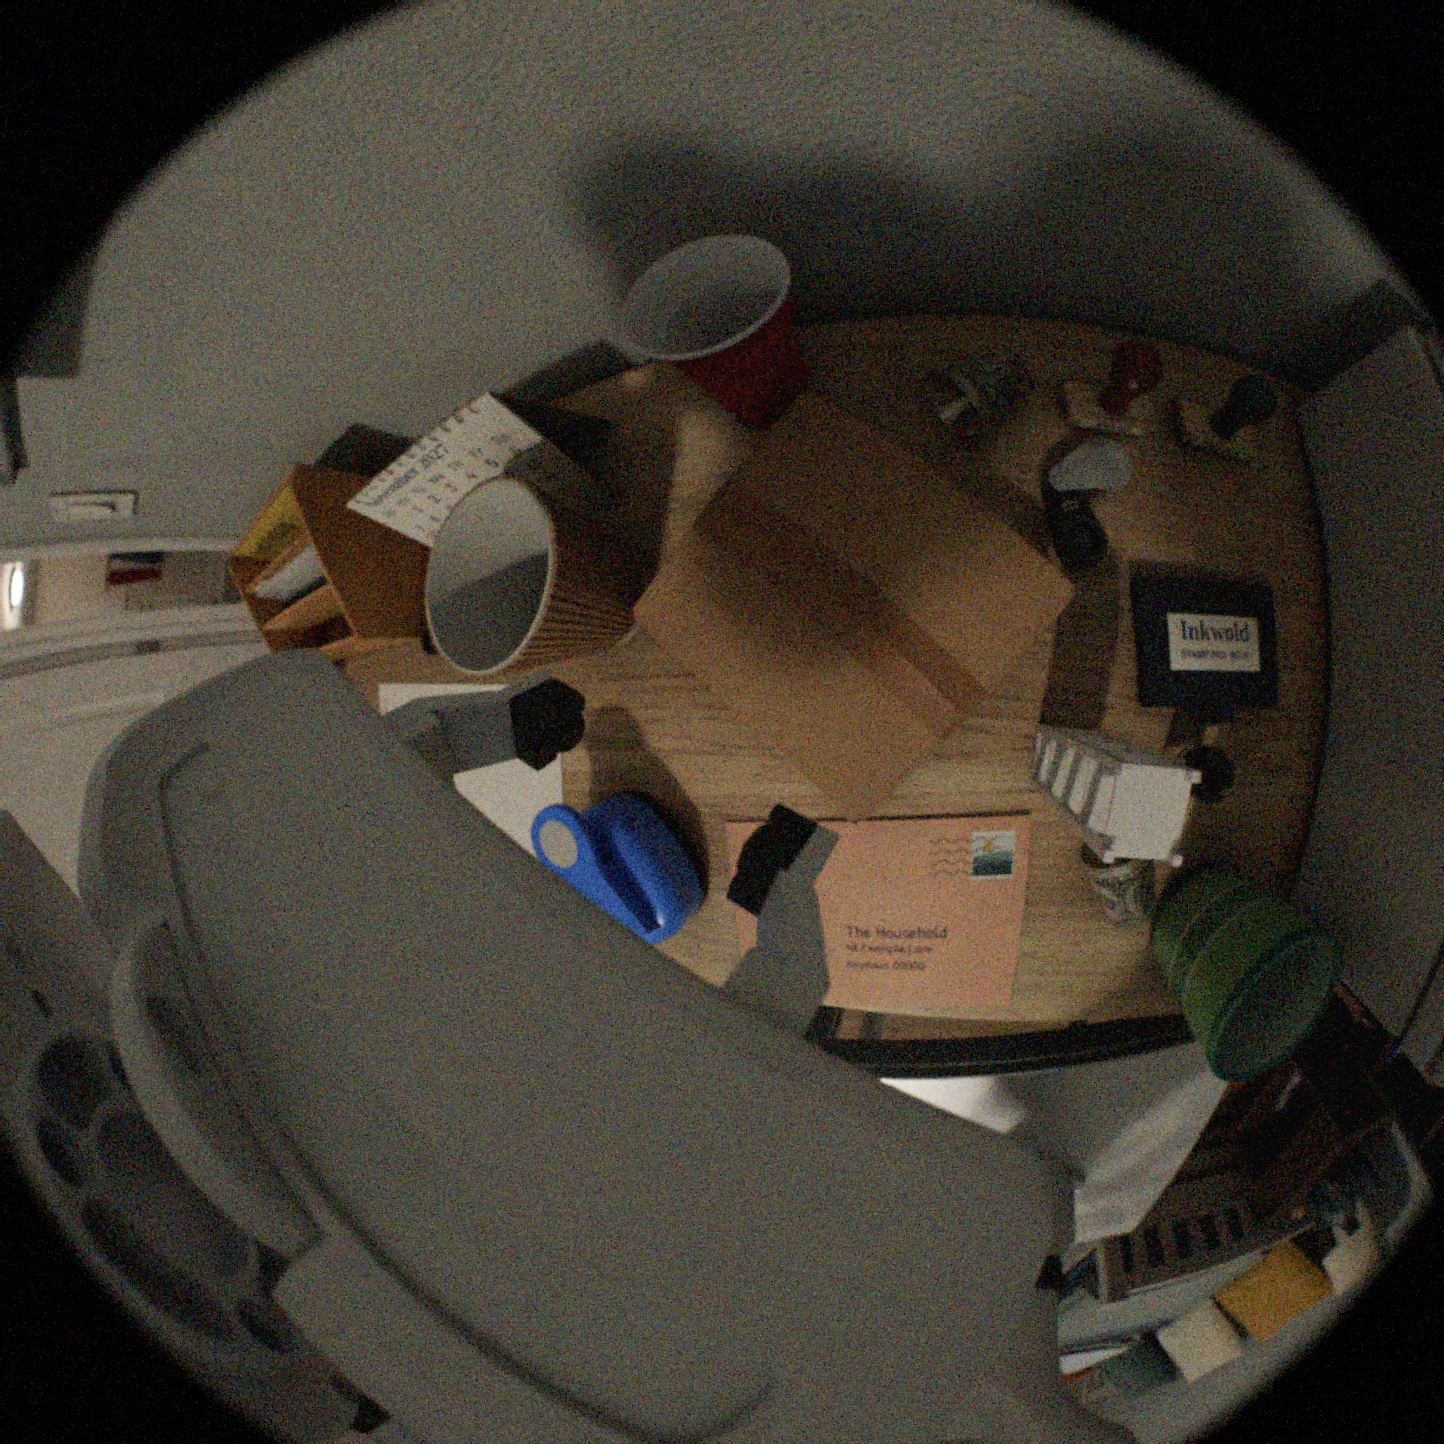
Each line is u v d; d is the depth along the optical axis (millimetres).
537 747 110
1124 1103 242
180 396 101
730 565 214
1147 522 176
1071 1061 265
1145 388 119
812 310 218
